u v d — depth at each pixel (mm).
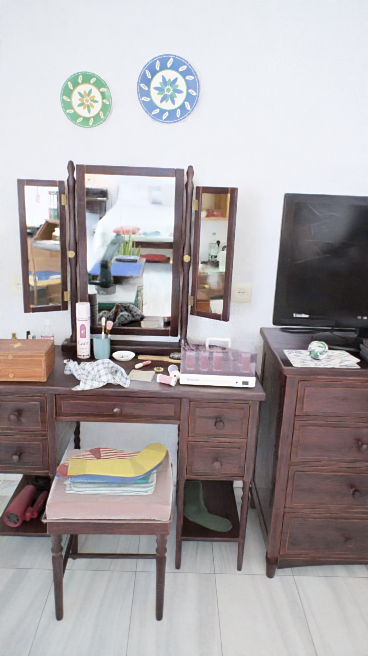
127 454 1623
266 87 1772
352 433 1629
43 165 1841
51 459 1690
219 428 1613
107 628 1575
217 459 1681
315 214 1656
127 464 1551
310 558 1777
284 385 1609
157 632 1568
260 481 1991
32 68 1749
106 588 1732
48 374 1664
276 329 1974
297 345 1775
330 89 1776
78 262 1944
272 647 1533
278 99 1784
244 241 1926
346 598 1731
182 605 1674
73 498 1483
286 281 1720
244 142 1824
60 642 1520
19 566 1816
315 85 1772
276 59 1747
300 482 1680
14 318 2006
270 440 1821
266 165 1847
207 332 2029
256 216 1899
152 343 1972
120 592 1718
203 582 1776
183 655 1494
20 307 1993
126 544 1950
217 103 1786
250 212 1895
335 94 1781
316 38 1730
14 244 1922
